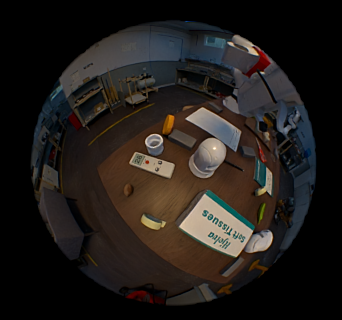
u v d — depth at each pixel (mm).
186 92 2268
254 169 310
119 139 1261
